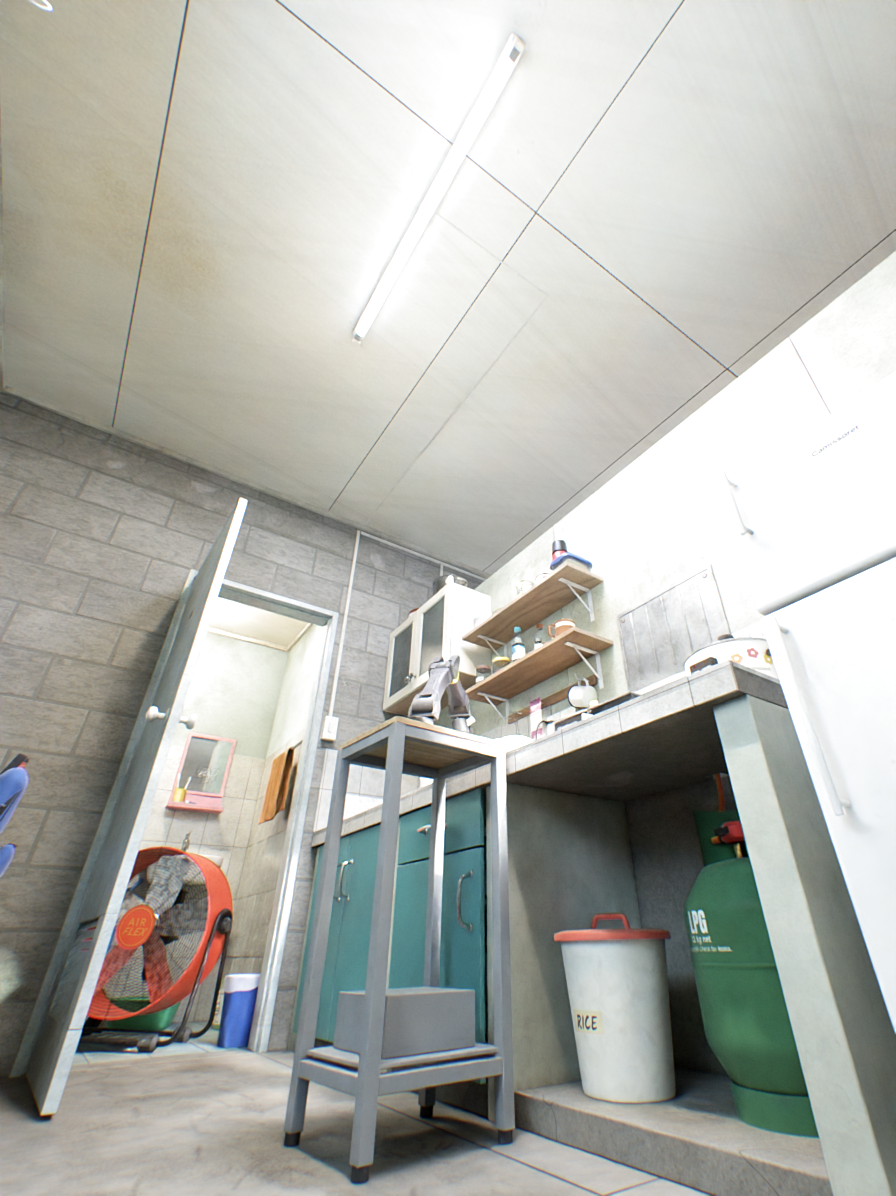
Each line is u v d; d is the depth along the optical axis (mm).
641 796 1803
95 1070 1868
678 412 2954
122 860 1608
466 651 2786
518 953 1405
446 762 1680
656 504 2217
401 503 3529
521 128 1921
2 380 2699
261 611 4045
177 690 1905
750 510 1163
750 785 1008
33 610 2407
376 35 1722
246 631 4294
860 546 952
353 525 3651
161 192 2071
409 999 1156
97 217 2138
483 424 3005
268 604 3141
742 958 1053
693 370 2739
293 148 1962
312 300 2421
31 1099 1505
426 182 2054
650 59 1776
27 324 2498
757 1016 1002
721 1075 1364
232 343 2588
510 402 2886
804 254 2283
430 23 1701
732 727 1073
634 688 1998
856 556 953
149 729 2214
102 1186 936
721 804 1553
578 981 1269
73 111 1869
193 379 2748
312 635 4061
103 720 2369
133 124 1900
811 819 998
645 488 2302
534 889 1517
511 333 2563
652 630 2015
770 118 1906
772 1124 954
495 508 3580
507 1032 1209
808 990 836
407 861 1872
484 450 3162
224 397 2839
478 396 2853
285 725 3886
